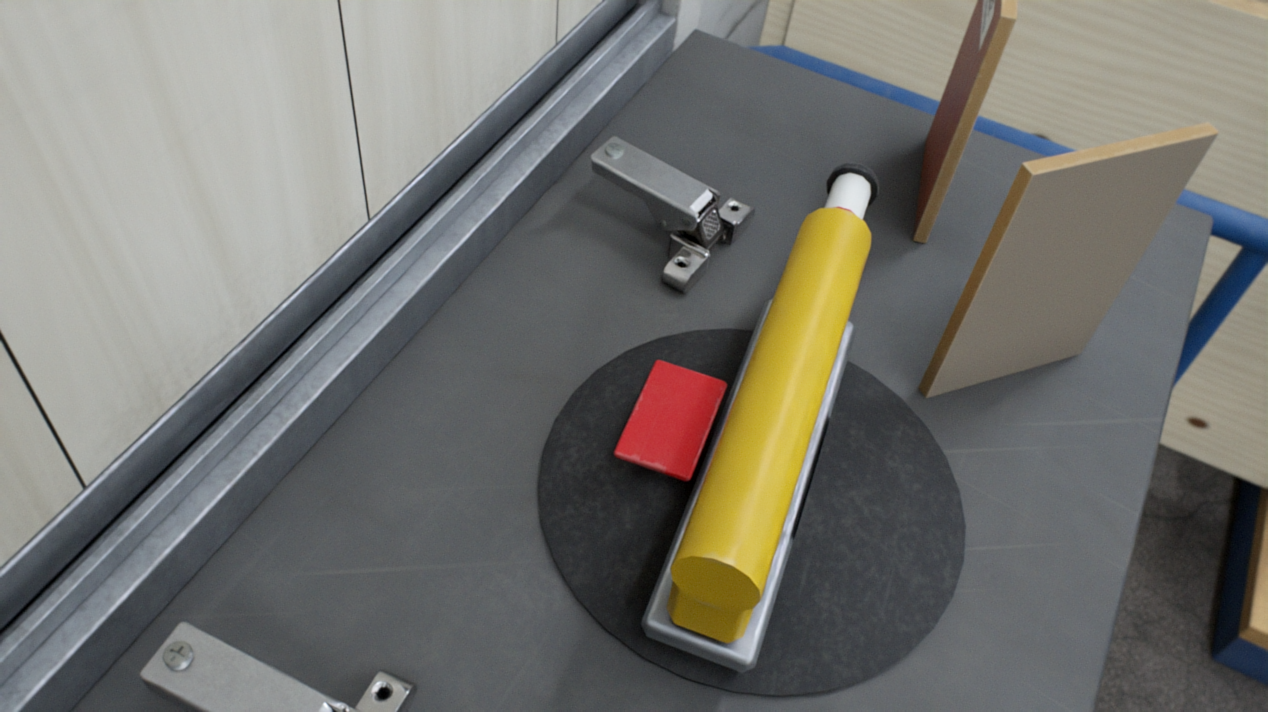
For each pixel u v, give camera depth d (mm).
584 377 545
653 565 462
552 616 459
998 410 551
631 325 570
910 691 448
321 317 519
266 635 444
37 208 338
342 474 497
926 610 467
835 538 471
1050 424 547
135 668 431
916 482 504
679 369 505
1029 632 470
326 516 482
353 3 439
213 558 465
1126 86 1246
